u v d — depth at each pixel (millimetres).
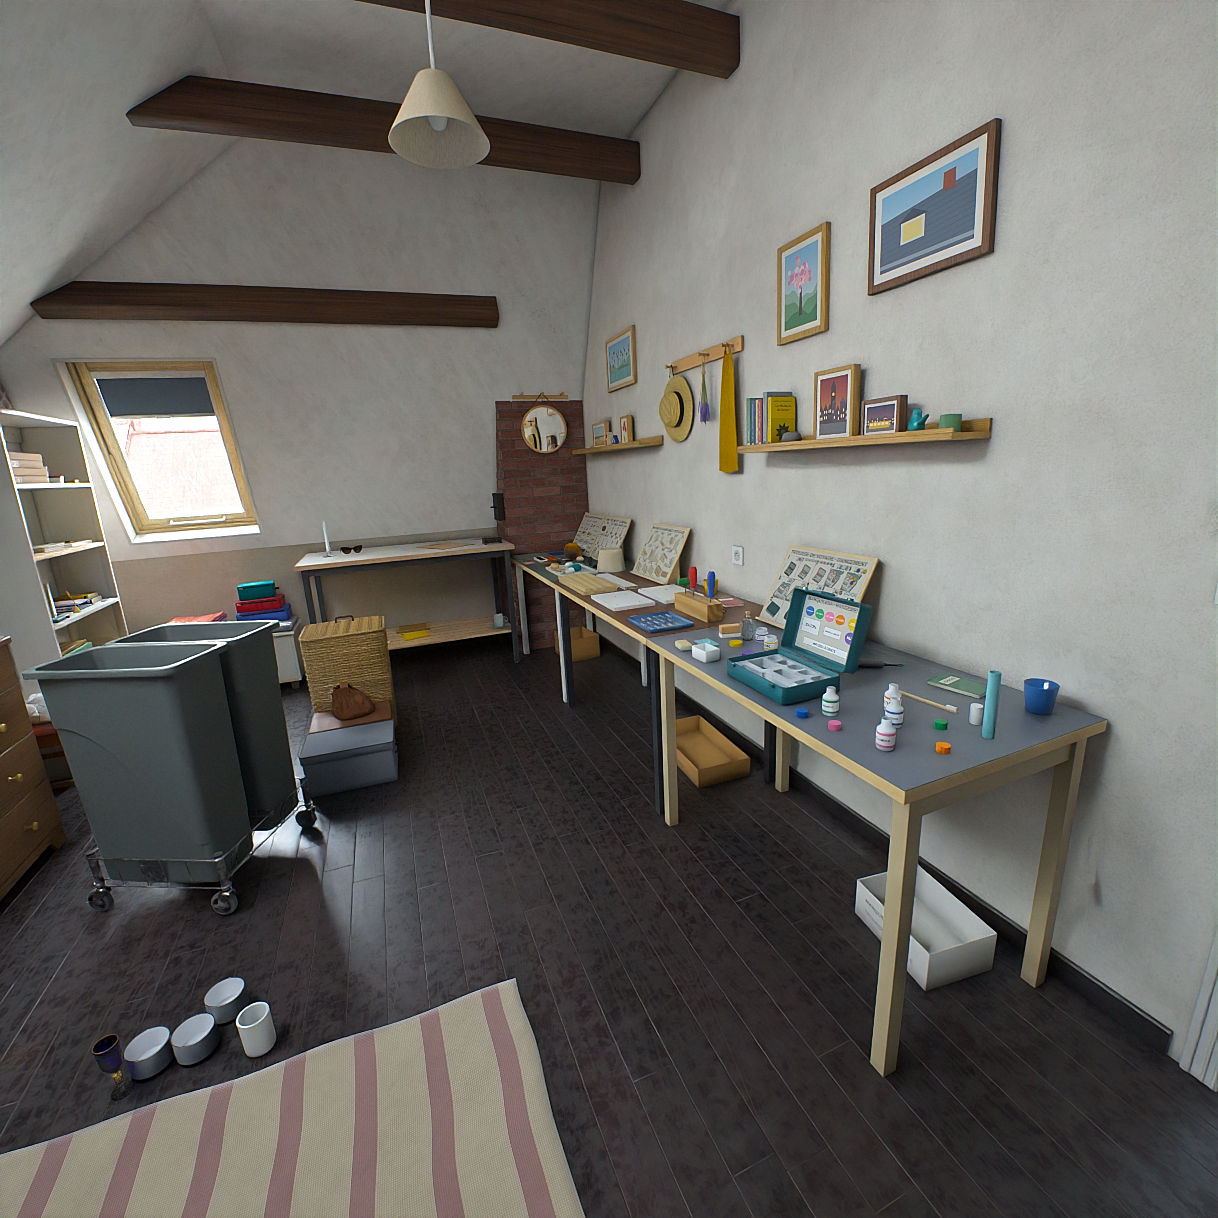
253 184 2931
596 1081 1299
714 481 2760
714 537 2828
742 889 1880
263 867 2096
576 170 2917
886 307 1724
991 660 1564
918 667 1673
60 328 2974
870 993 1479
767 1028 1403
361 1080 1315
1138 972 1304
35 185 2209
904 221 1604
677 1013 1457
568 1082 1299
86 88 1994
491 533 4679
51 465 3142
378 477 4093
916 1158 1109
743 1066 1315
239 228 3015
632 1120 1213
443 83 1503
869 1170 1095
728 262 2421
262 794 2087
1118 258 1168
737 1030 1404
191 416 3572
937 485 1649
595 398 4058
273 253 3133
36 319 2915
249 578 4086
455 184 3252
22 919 1859
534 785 2580
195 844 1810
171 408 3513
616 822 2278
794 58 1911
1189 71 1013
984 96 1364
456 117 1481
